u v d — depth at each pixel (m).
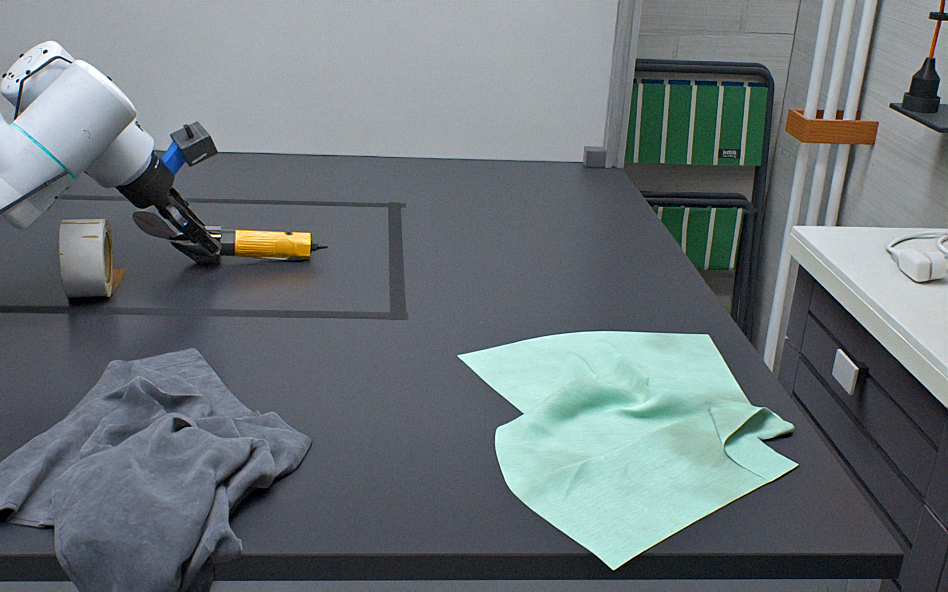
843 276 1.352
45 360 1.250
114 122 1.278
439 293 1.493
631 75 2.059
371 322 1.392
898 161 2.087
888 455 1.283
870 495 1.314
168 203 1.460
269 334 1.344
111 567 0.910
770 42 2.608
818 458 1.124
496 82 2.088
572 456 1.103
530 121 2.124
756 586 0.991
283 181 1.948
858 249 1.435
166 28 2.007
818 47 2.170
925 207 1.983
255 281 1.502
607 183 2.032
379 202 1.860
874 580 0.997
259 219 1.748
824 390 1.449
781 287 2.360
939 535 1.153
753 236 2.730
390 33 2.037
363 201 1.861
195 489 0.956
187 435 1.033
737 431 1.154
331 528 0.970
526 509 1.012
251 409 1.165
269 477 1.006
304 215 1.777
